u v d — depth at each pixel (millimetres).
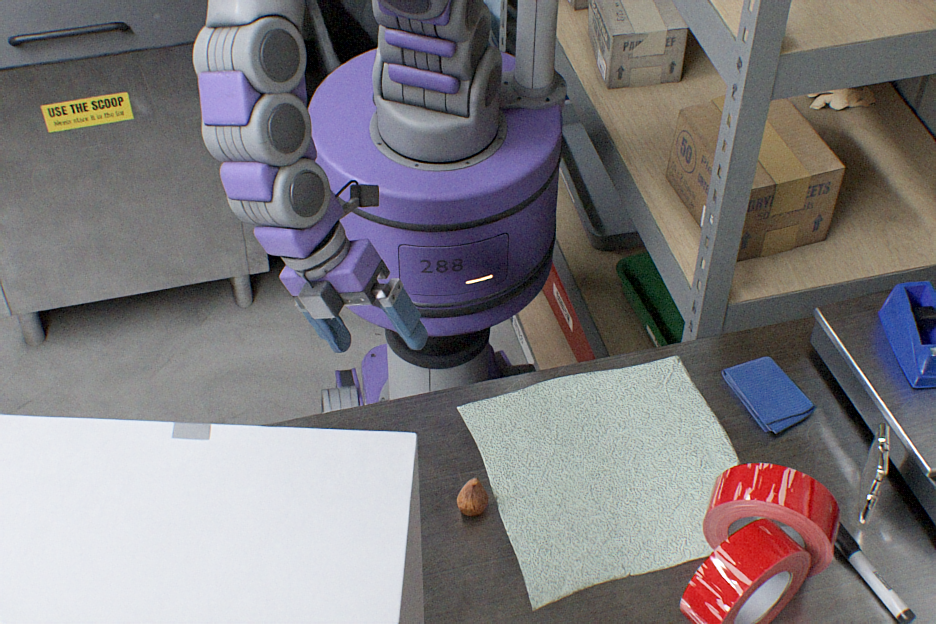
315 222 1332
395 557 1034
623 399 1612
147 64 2401
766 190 1720
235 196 1328
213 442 1110
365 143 1768
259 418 2746
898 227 1852
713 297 1728
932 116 2014
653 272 2307
